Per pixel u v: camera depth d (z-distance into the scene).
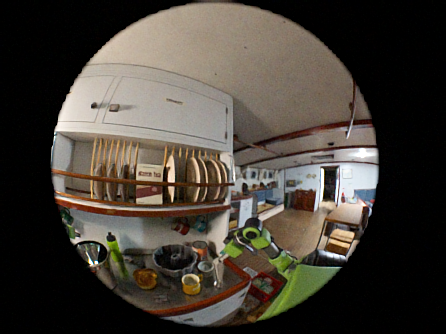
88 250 0.180
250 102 0.734
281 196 4.104
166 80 0.439
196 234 0.729
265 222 2.997
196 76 0.506
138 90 0.366
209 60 0.395
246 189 3.394
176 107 0.473
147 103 0.396
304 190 3.647
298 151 1.970
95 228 0.345
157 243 0.568
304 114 0.731
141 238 0.516
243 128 1.197
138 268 0.350
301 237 1.768
